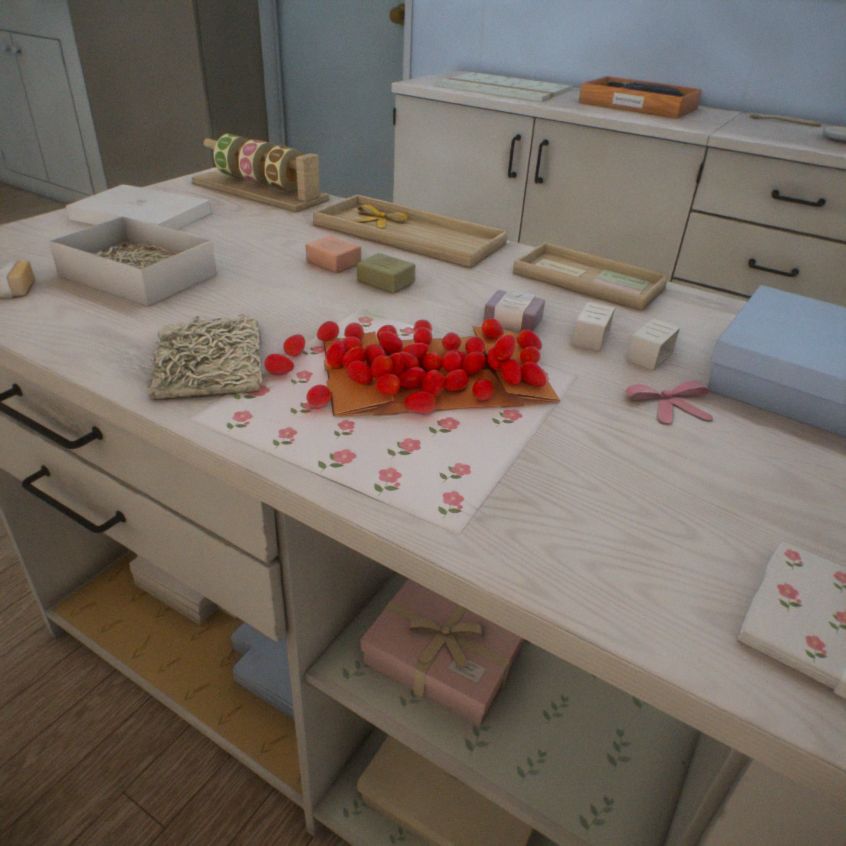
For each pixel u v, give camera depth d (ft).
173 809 3.782
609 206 6.613
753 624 1.581
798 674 1.527
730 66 6.660
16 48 10.578
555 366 2.603
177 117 9.412
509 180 7.043
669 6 6.700
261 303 2.929
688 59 6.822
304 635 2.776
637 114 6.395
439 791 3.437
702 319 2.999
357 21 8.856
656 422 2.323
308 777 3.338
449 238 3.629
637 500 1.988
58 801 3.788
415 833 3.433
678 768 2.626
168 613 4.507
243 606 2.692
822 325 2.520
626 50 7.082
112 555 4.826
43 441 3.002
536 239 7.188
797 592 1.668
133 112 9.840
